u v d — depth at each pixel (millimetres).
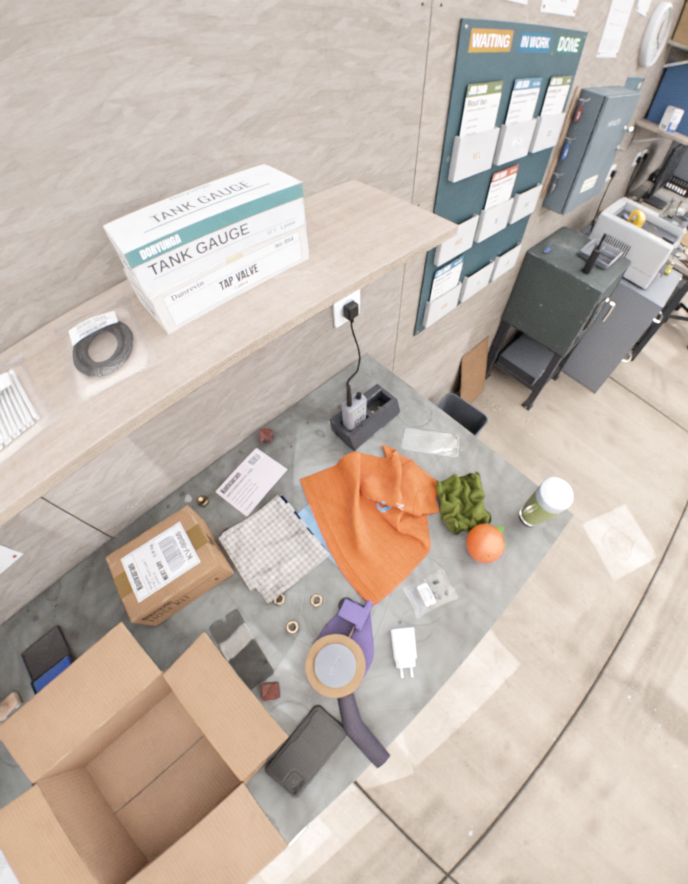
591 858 957
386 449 917
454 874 969
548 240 1582
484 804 1105
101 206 401
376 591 739
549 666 1376
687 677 1299
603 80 1037
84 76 296
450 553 784
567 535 1689
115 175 389
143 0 280
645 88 1334
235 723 483
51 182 343
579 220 1816
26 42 239
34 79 266
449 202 905
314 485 869
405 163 720
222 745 472
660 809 1023
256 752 463
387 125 623
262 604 724
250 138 477
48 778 439
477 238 1108
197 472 886
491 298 1585
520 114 842
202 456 863
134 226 357
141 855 451
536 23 665
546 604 1518
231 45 373
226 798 430
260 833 395
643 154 1927
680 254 1824
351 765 567
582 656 1389
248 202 379
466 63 625
